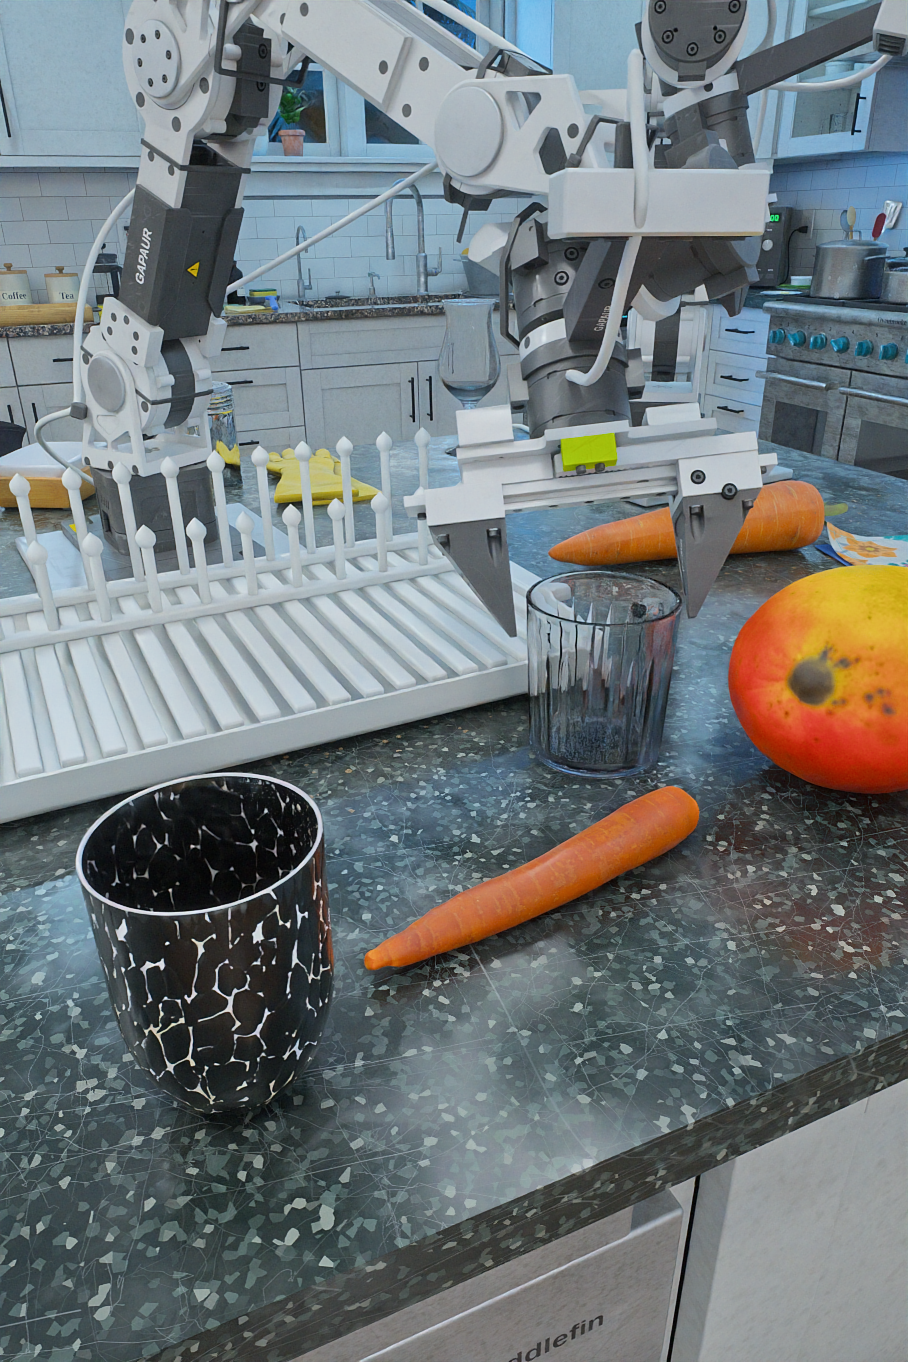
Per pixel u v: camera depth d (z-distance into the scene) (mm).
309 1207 279
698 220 390
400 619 612
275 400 3340
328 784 491
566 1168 289
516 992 356
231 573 683
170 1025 267
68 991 360
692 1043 333
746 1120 317
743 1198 413
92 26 2909
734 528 498
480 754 516
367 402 3478
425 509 522
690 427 498
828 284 3269
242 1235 271
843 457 3268
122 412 724
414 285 3947
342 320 3313
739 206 391
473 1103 311
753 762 504
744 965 367
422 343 3471
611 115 512
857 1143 454
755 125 3680
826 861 426
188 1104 291
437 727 544
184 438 800
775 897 404
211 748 483
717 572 504
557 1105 310
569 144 462
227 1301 255
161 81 580
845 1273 514
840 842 438
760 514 781
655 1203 400
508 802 473
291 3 517
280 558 700
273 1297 255
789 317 3357
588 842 401
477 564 507
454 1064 326
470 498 502
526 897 380
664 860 428
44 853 440
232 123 608
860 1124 430
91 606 639
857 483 1030
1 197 3248
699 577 505
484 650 564
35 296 3410
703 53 601
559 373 499
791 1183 426
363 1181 286
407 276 3920
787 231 3962
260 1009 271
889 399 2954
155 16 567
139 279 662
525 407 528
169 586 666
